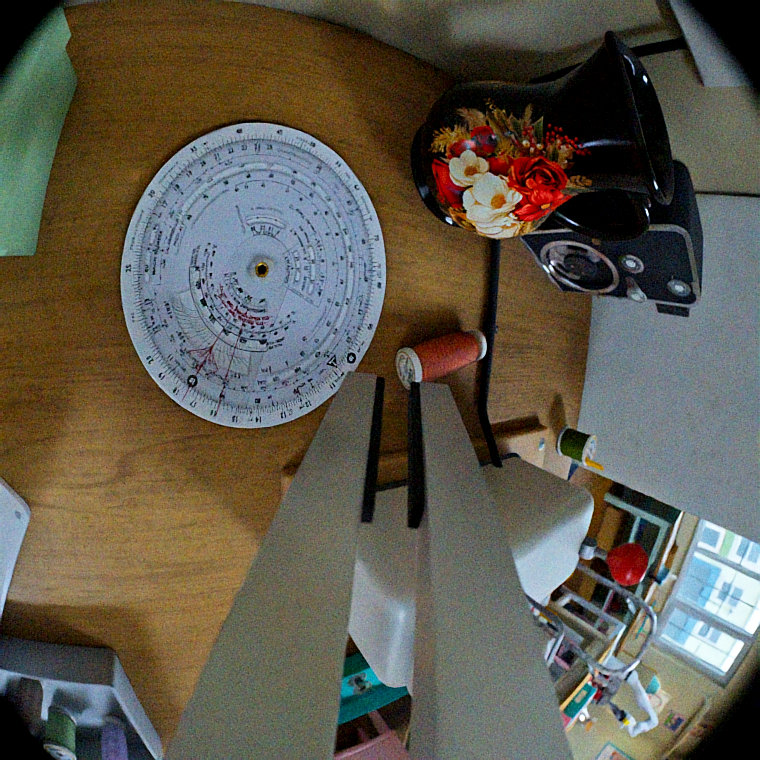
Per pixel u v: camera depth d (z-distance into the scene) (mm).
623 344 364
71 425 133
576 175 130
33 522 122
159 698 173
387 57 180
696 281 162
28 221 93
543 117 122
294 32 148
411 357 206
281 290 177
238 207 157
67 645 132
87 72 95
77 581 139
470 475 56
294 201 171
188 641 182
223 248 158
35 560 122
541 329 299
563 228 217
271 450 194
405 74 189
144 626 165
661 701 1872
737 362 223
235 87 143
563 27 128
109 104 110
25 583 117
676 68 108
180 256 148
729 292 226
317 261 184
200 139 139
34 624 118
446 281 235
